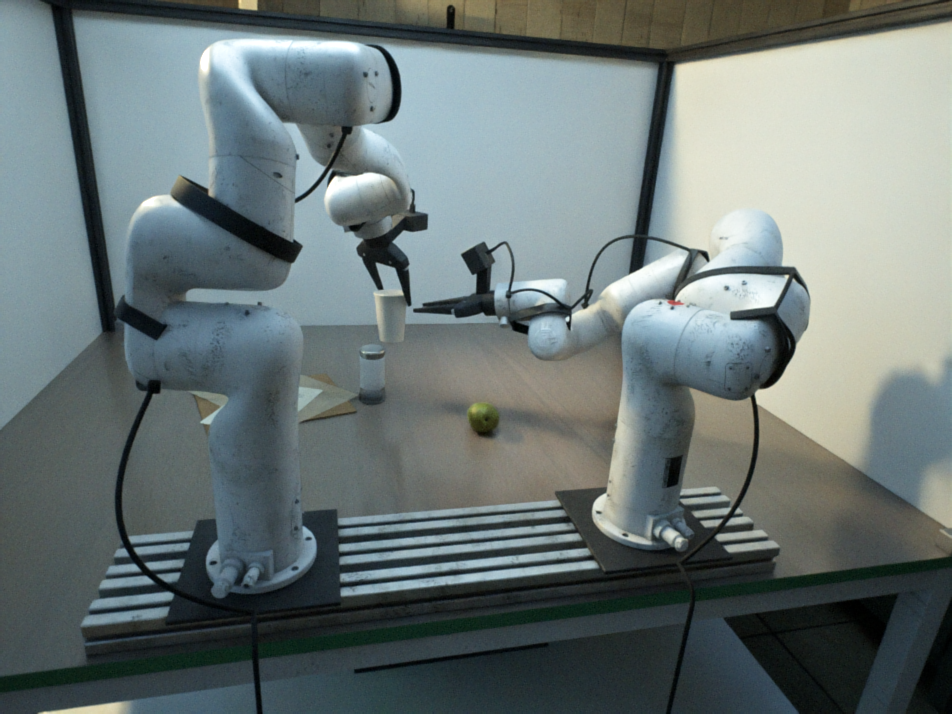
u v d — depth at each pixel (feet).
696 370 2.278
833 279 3.822
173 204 1.988
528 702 4.110
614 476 2.671
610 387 4.675
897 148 3.373
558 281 3.646
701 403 4.485
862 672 5.467
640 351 2.427
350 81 2.082
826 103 3.841
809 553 2.892
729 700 4.212
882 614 5.620
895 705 3.324
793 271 2.479
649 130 5.745
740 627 5.899
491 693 4.159
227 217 1.944
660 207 5.775
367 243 3.759
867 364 3.595
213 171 1.986
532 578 2.452
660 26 7.486
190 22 4.665
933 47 3.161
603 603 2.532
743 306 2.447
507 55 5.247
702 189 5.125
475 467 3.459
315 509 3.002
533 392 4.503
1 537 2.681
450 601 2.401
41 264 4.121
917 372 3.291
